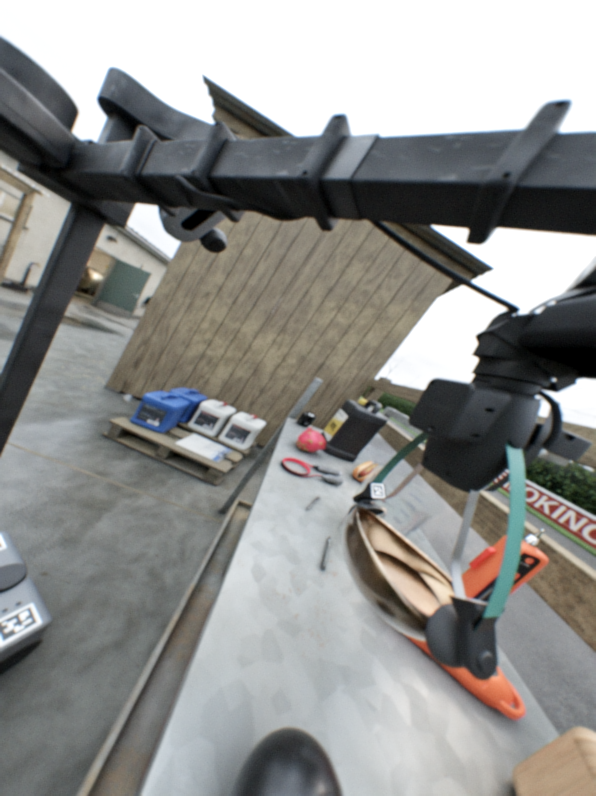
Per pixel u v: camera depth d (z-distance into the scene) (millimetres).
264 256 1862
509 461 154
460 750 210
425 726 216
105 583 757
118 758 434
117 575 790
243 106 1608
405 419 897
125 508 1044
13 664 533
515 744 230
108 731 509
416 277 1854
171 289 1935
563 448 179
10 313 3221
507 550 143
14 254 5256
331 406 2094
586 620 319
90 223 392
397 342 1963
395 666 255
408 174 131
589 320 115
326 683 218
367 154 141
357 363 2008
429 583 233
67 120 306
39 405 1513
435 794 180
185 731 163
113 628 665
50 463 1117
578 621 325
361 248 1826
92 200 354
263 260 1868
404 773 184
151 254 8318
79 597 700
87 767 463
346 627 275
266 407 2118
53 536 827
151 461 1416
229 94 1588
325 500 526
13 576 575
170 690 535
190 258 1881
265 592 277
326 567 347
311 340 1983
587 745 180
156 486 1240
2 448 500
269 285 1904
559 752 187
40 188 4977
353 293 1894
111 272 7471
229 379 2076
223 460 1546
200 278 1910
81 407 1681
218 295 1932
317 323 1953
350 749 185
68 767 456
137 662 621
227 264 1881
